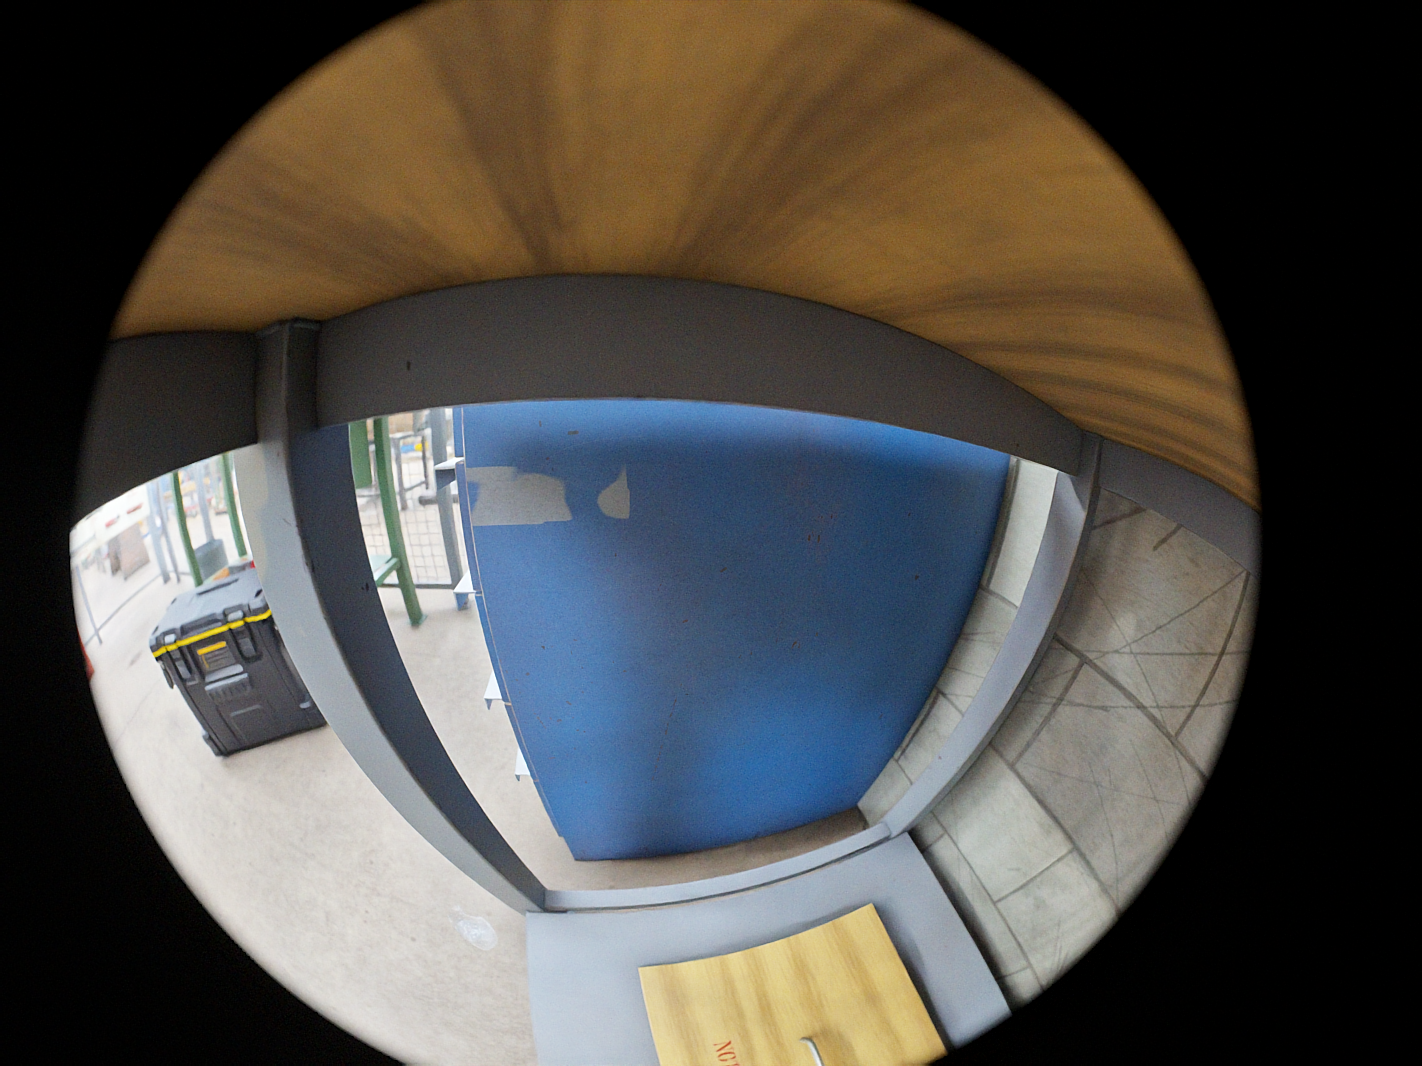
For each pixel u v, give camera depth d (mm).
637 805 452
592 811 446
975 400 151
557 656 331
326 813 415
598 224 71
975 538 379
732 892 358
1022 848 194
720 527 310
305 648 116
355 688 128
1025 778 254
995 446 165
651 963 233
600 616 322
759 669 378
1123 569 173
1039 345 79
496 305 107
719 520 308
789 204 55
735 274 107
